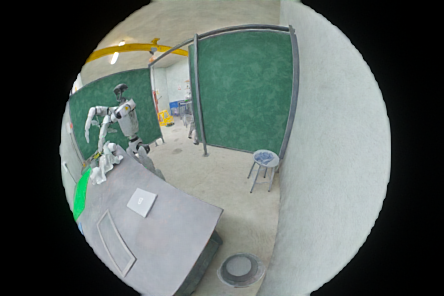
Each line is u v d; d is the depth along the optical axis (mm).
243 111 1162
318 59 256
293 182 734
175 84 3923
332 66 162
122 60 929
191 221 183
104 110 314
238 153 1789
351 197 112
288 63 640
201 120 1402
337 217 141
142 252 83
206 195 1084
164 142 2228
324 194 285
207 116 1387
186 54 2189
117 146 530
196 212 203
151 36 744
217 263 458
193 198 237
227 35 641
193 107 1416
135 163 352
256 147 1360
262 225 749
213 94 1172
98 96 441
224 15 655
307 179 504
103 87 465
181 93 4112
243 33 578
